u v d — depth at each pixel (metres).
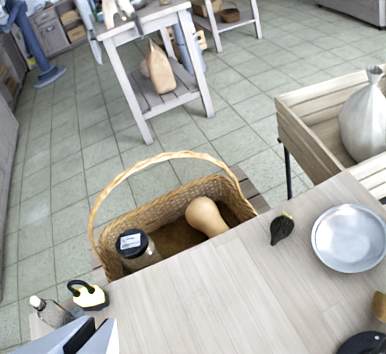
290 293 0.434
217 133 2.260
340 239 0.470
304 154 0.962
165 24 1.882
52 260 1.791
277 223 0.493
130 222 0.952
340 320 0.382
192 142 2.255
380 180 0.807
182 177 2.031
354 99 0.898
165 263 0.523
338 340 0.363
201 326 0.431
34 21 4.369
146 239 0.759
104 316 0.473
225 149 2.120
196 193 0.991
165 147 2.289
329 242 0.472
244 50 3.148
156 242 0.956
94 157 2.428
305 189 1.728
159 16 1.786
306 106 1.084
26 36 3.641
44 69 4.025
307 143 0.906
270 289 0.447
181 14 1.859
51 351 0.086
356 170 0.745
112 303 0.488
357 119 0.880
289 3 4.079
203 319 0.438
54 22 4.531
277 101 1.021
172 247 0.929
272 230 0.494
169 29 3.337
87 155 2.473
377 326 0.357
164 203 0.965
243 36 3.435
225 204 0.997
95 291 0.458
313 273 0.446
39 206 2.182
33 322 0.485
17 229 2.066
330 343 0.363
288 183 1.328
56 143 2.751
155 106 2.214
